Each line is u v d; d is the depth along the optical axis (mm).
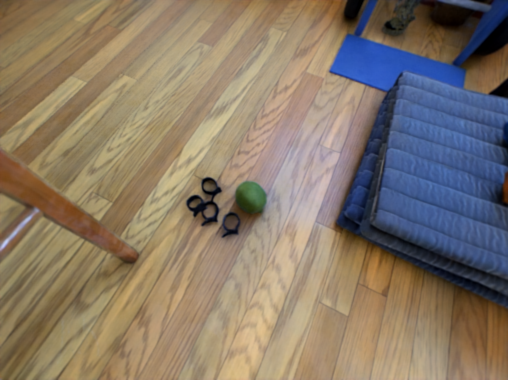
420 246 435
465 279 477
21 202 259
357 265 505
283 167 598
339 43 803
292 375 424
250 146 621
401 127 499
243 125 648
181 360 428
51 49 749
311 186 579
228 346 439
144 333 443
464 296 487
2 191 238
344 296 480
